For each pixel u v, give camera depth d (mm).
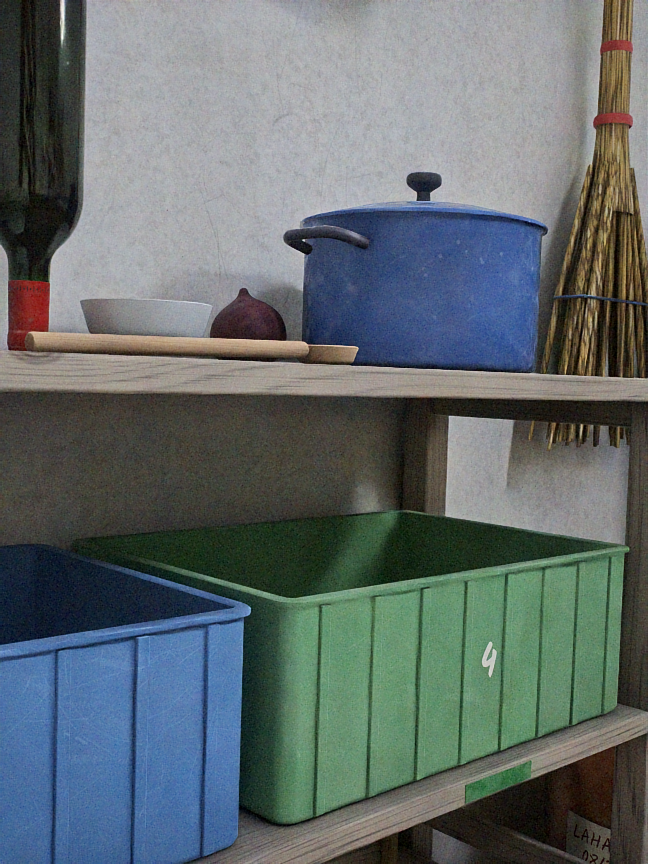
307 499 1072
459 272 817
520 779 797
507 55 1245
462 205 837
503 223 829
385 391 669
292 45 1019
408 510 1144
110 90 887
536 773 812
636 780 939
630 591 941
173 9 924
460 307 819
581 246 1274
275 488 1042
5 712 523
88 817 560
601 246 1258
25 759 532
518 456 1312
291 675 656
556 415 1004
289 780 661
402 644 723
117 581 733
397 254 817
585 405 980
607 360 1436
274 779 663
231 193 981
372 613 700
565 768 1149
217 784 619
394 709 722
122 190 901
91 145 878
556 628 849
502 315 835
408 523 1110
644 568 930
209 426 981
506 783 785
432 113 1162
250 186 995
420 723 737
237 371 586
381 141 1111
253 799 679
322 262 861
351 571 1069
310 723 668
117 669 566
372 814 690
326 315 857
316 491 1080
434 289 815
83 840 559
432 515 1086
